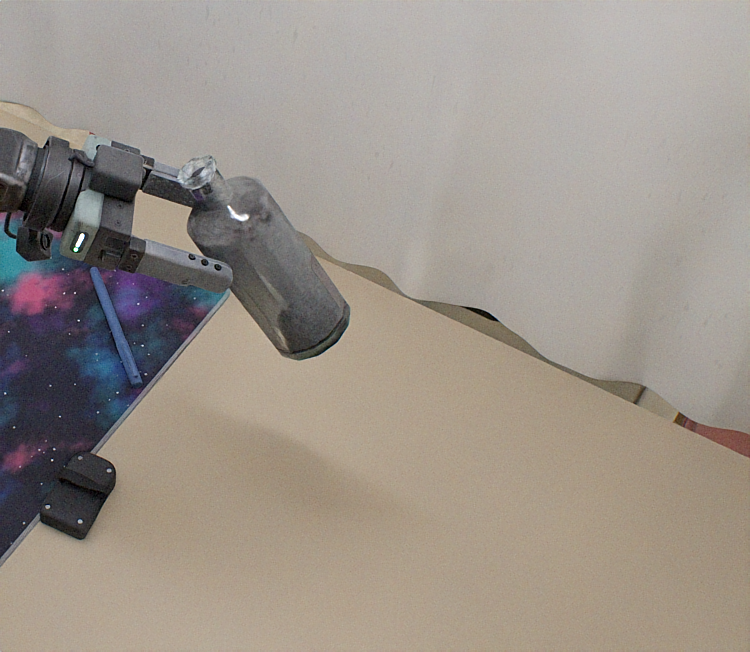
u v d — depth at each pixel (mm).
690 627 897
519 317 1077
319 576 928
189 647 890
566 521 959
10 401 1042
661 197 907
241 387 1052
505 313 1089
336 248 1146
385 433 1018
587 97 905
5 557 940
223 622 903
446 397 1043
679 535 949
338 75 1031
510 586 921
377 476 989
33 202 729
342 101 1041
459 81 948
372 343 1084
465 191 1019
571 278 1003
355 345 1083
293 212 1166
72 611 910
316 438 1015
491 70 931
